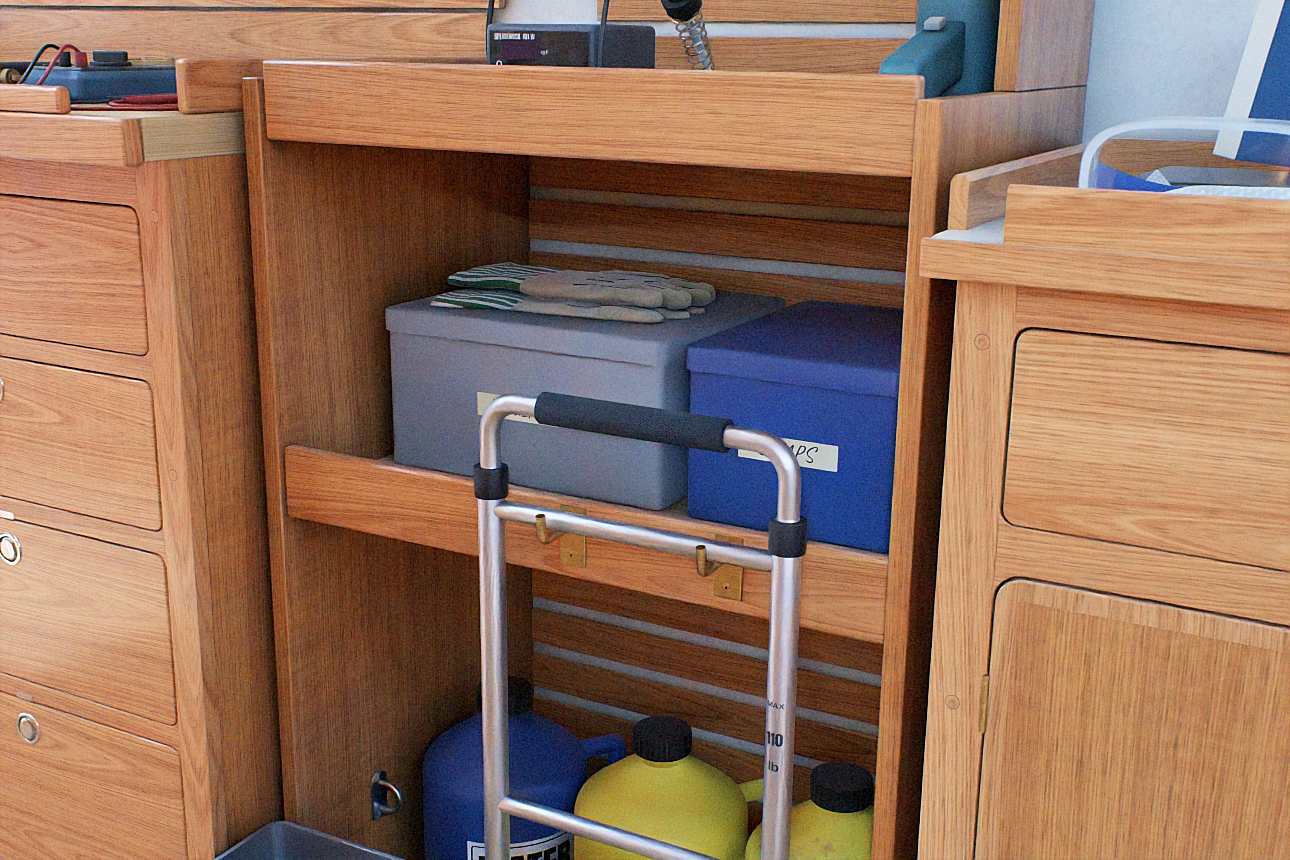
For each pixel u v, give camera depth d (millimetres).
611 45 1339
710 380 1235
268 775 1410
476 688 1658
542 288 1403
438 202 1471
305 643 1384
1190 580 882
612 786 1440
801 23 1421
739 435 1043
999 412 916
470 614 1626
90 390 1298
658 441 1077
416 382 1391
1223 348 848
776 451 1031
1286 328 824
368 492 1280
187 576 1291
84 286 1271
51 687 1427
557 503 1182
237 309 1286
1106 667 920
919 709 1104
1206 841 914
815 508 1213
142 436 1278
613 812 1415
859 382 1164
